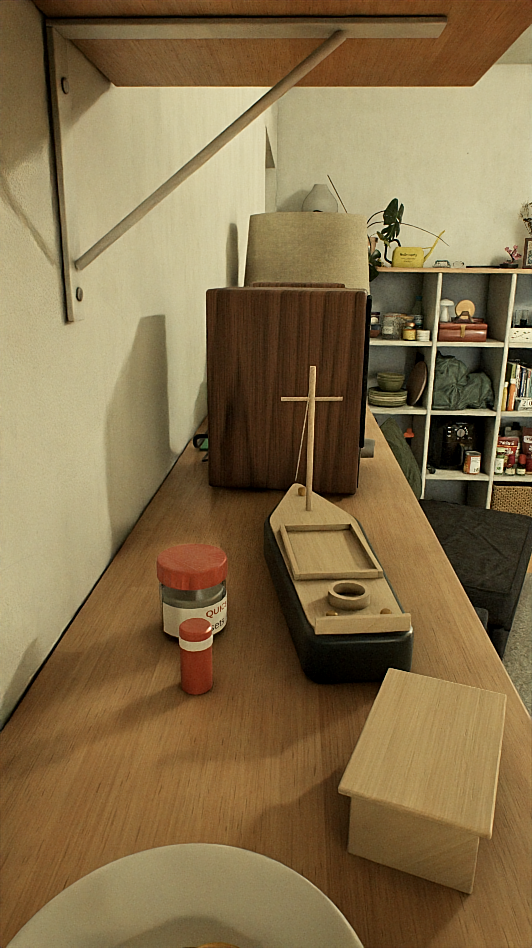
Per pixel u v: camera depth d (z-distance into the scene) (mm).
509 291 3263
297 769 274
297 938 193
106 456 460
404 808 215
